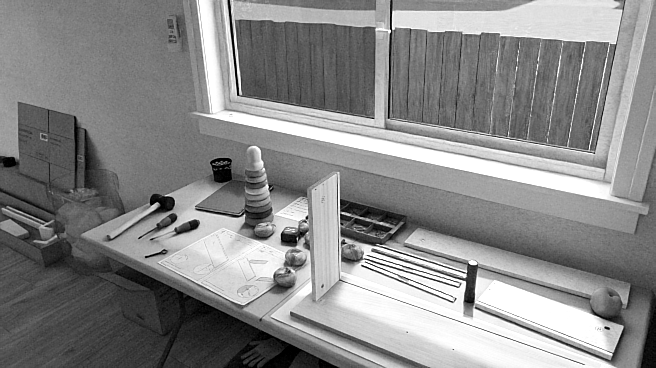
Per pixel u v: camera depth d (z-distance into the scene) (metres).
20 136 3.587
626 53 1.516
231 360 2.260
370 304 1.495
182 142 2.673
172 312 2.537
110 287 2.908
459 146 1.889
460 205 1.872
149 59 2.588
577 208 1.620
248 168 1.895
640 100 1.424
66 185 3.339
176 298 2.541
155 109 2.705
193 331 2.551
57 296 2.844
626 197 1.533
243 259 1.756
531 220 1.737
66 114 3.231
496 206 1.792
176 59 2.472
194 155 2.655
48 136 3.383
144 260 1.776
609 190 1.562
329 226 1.488
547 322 1.409
